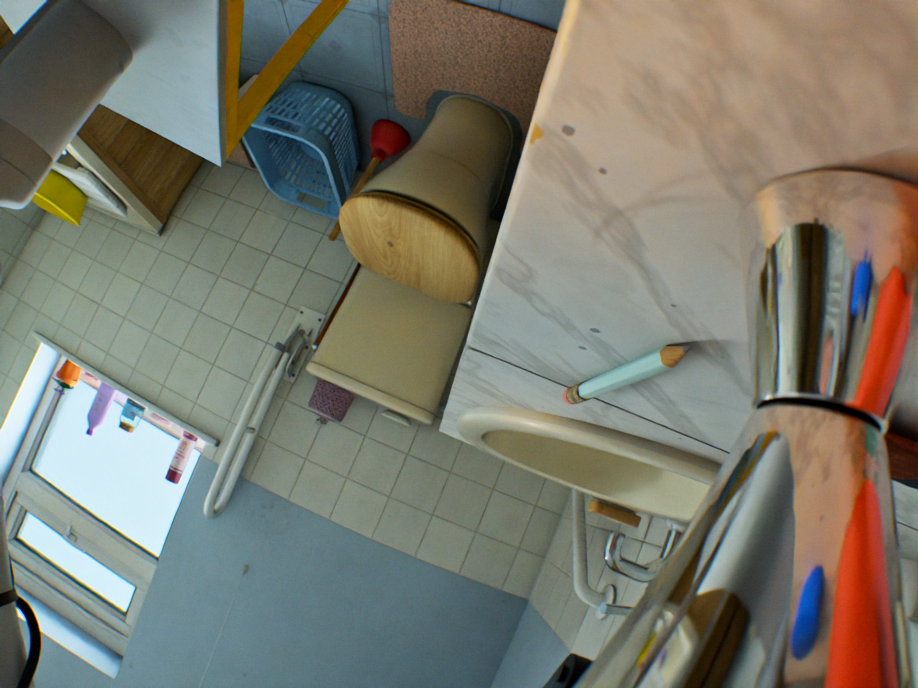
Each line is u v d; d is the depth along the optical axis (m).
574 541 1.086
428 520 1.516
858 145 0.056
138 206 1.524
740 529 0.055
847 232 0.059
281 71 0.626
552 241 0.123
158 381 1.587
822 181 0.063
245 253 1.725
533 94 1.124
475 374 0.303
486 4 0.925
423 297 1.515
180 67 0.410
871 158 0.057
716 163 0.074
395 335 1.475
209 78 0.416
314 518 1.506
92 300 1.652
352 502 1.520
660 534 0.859
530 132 0.090
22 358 1.576
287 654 1.379
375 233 1.142
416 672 1.387
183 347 1.624
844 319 0.058
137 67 0.431
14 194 0.346
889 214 0.057
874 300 0.056
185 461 1.560
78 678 1.294
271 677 1.353
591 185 0.096
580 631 0.985
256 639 1.386
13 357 1.574
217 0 0.308
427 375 1.445
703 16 0.051
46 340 1.572
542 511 1.537
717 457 0.258
